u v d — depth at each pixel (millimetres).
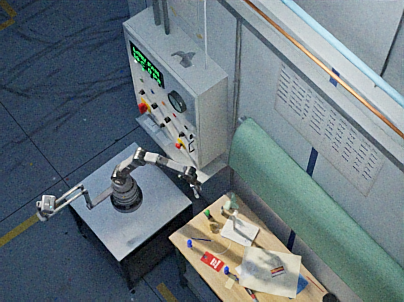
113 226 4293
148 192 4401
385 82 2303
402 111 2485
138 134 5409
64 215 5090
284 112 3141
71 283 4843
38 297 4798
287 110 3104
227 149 4075
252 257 3992
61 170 5267
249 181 3647
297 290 3897
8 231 5035
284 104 3093
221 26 3151
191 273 4596
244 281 3909
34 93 5603
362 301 3760
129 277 4525
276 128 3327
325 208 3252
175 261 4910
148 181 4438
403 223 2857
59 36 5875
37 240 4999
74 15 5982
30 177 5242
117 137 5398
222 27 3149
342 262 3321
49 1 6060
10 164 5297
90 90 5610
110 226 4293
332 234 3258
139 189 4361
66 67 5722
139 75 3869
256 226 4084
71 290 4819
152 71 3621
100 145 5366
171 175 5235
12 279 4862
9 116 5502
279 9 2714
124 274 4419
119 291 4811
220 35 3217
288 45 2743
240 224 3930
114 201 4324
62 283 4844
